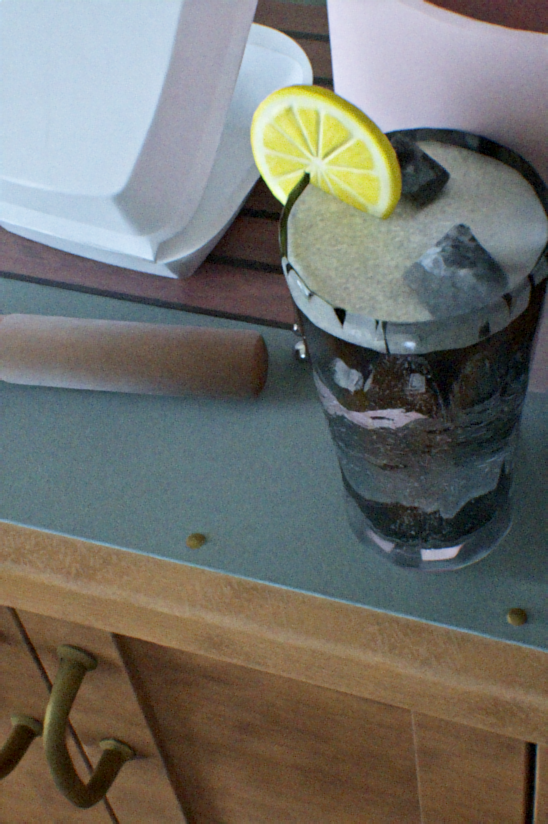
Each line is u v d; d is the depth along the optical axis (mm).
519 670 515
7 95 592
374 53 477
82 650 681
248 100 697
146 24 572
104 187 574
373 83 488
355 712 655
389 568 544
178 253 605
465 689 517
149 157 573
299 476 575
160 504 575
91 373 597
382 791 715
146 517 572
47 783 852
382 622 533
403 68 466
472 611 528
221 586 551
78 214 600
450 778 655
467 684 515
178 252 605
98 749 780
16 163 589
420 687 527
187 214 595
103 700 723
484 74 444
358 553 549
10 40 593
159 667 689
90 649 679
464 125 464
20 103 590
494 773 635
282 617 540
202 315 636
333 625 535
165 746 762
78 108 580
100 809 857
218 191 678
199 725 729
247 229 664
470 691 516
